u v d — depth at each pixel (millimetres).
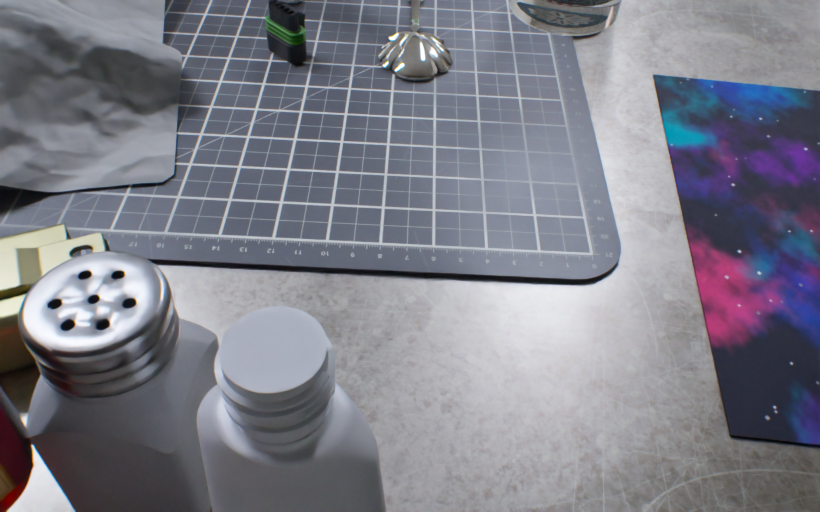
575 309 337
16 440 199
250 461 159
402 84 451
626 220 381
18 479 205
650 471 283
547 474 280
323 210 370
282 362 148
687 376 315
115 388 205
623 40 506
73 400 210
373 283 342
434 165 399
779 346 327
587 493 276
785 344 328
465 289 342
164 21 486
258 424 151
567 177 398
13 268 293
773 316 339
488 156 407
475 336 324
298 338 152
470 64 470
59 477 235
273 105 429
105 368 197
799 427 299
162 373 216
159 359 211
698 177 406
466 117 431
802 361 322
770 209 391
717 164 415
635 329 331
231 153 397
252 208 368
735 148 426
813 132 441
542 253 358
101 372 199
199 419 171
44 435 216
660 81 471
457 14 513
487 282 346
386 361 312
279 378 145
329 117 424
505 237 364
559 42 495
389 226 365
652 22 525
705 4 548
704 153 421
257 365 147
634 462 286
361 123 421
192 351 230
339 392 171
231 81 443
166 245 348
